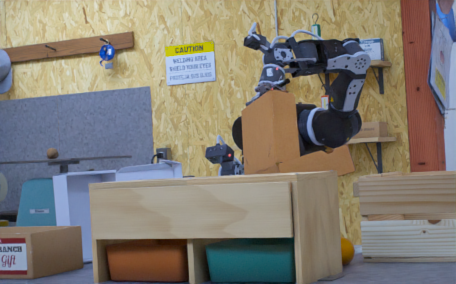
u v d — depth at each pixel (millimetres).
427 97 4633
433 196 2014
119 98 5437
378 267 1978
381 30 4736
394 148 4709
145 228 1895
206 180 1846
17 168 5775
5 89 5736
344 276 1865
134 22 5393
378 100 4745
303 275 1761
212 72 5161
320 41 2470
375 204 2068
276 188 1766
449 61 4817
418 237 2028
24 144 5749
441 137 4684
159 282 1920
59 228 2298
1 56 5688
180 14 5257
